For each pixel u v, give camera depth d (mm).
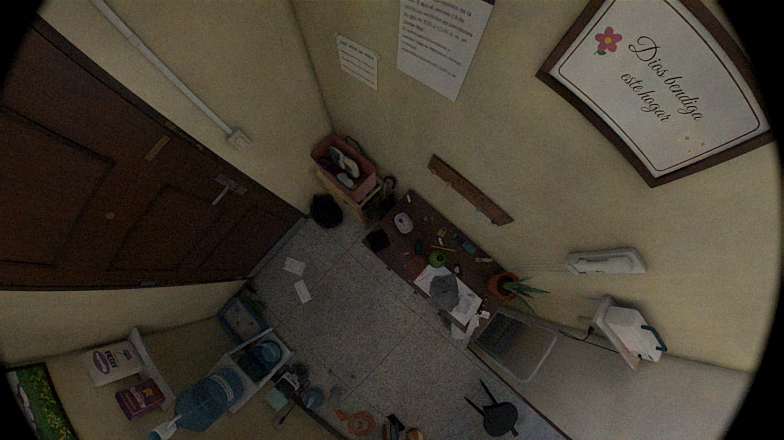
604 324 494
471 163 623
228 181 872
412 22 360
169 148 548
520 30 244
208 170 749
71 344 432
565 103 284
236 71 566
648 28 108
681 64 101
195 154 652
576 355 766
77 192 332
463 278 1037
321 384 1591
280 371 1609
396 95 611
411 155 859
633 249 344
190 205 774
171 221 729
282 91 781
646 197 260
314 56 715
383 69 549
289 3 508
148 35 286
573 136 317
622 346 471
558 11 182
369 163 1159
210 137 661
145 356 729
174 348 1035
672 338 344
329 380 1601
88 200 371
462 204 872
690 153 150
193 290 1142
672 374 323
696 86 99
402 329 1709
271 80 701
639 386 409
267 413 1194
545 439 1394
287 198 1413
